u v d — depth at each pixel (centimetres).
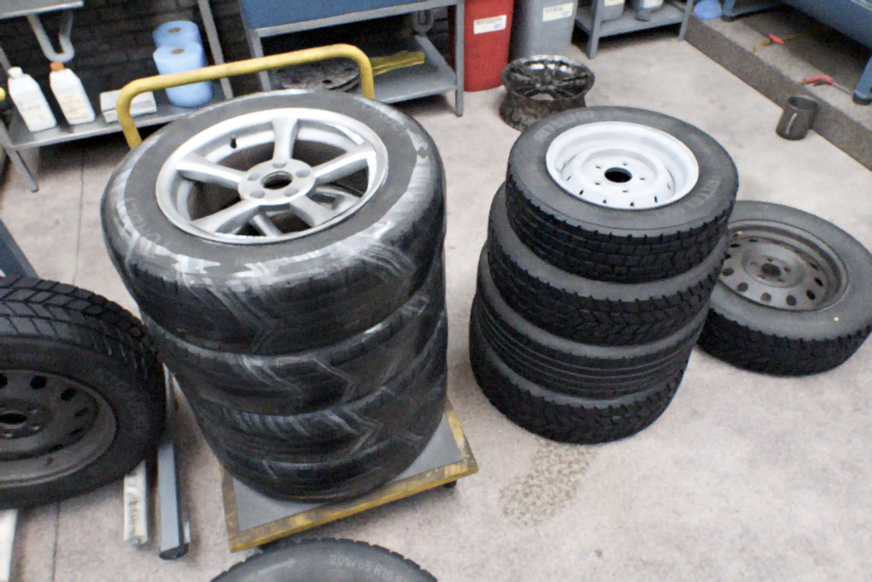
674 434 177.7
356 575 114.4
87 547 160.4
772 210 213.5
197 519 164.7
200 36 295.2
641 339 148.7
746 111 293.1
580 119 159.7
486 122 293.3
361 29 317.0
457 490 168.1
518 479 169.7
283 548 118.8
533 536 158.9
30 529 164.2
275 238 103.6
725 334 186.2
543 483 168.7
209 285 97.0
